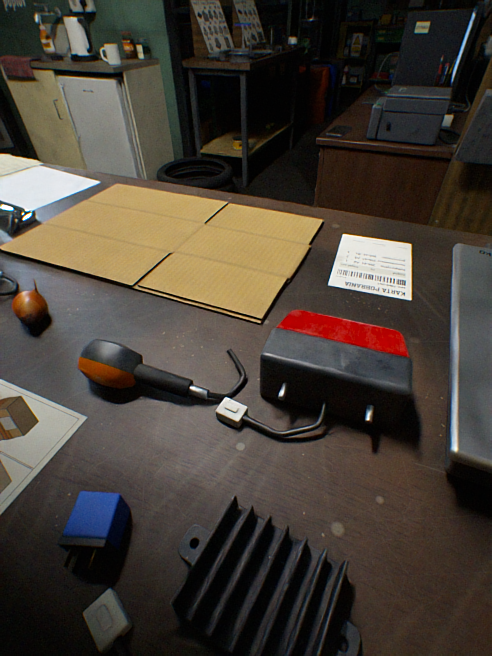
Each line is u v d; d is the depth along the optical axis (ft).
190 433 1.001
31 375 1.163
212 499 0.866
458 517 0.828
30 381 1.144
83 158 8.807
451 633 0.679
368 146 4.602
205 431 1.005
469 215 4.591
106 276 1.539
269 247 1.702
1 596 0.730
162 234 1.812
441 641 0.671
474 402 0.853
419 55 6.846
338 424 1.016
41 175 2.542
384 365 0.927
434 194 4.684
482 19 5.199
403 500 0.858
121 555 0.779
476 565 0.758
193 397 1.092
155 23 7.578
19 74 7.837
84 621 0.697
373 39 19.481
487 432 0.793
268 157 11.743
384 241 1.781
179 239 1.771
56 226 1.900
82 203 2.115
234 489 0.883
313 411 1.049
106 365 1.038
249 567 0.721
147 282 1.502
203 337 1.286
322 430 1.002
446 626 0.686
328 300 1.436
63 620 0.699
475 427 0.803
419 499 0.859
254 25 10.203
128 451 0.961
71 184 2.406
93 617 0.670
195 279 1.513
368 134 4.627
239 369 1.128
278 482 0.895
